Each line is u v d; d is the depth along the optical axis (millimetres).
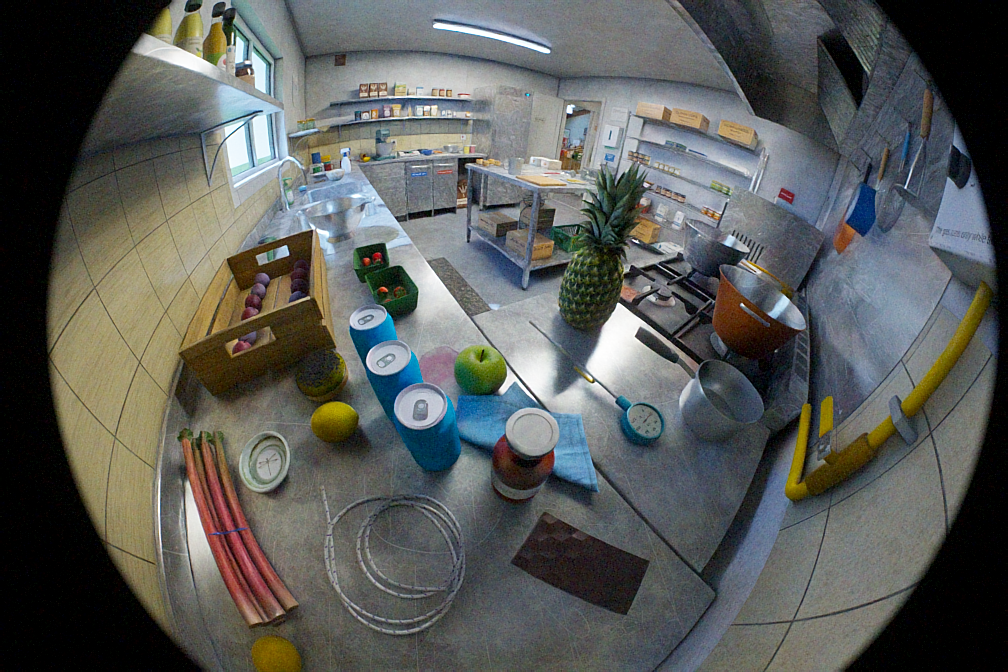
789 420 343
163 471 106
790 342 514
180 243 265
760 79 1041
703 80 1861
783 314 539
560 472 298
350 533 211
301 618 103
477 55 2665
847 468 118
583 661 125
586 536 246
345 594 151
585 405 408
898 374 109
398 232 859
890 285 181
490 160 2334
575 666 120
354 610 139
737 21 567
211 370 258
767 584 115
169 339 216
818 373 378
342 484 255
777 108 1068
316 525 203
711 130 2251
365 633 121
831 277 591
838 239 543
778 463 320
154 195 149
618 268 461
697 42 1123
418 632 139
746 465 319
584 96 3464
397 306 498
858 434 147
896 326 141
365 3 878
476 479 299
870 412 142
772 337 448
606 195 369
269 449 248
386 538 219
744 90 1038
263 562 127
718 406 415
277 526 180
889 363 136
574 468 305
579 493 296
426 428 227
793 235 972
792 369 389
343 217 699
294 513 203
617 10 1058
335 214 672
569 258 2411
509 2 1164
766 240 1125
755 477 366
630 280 858
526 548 233
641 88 2682
